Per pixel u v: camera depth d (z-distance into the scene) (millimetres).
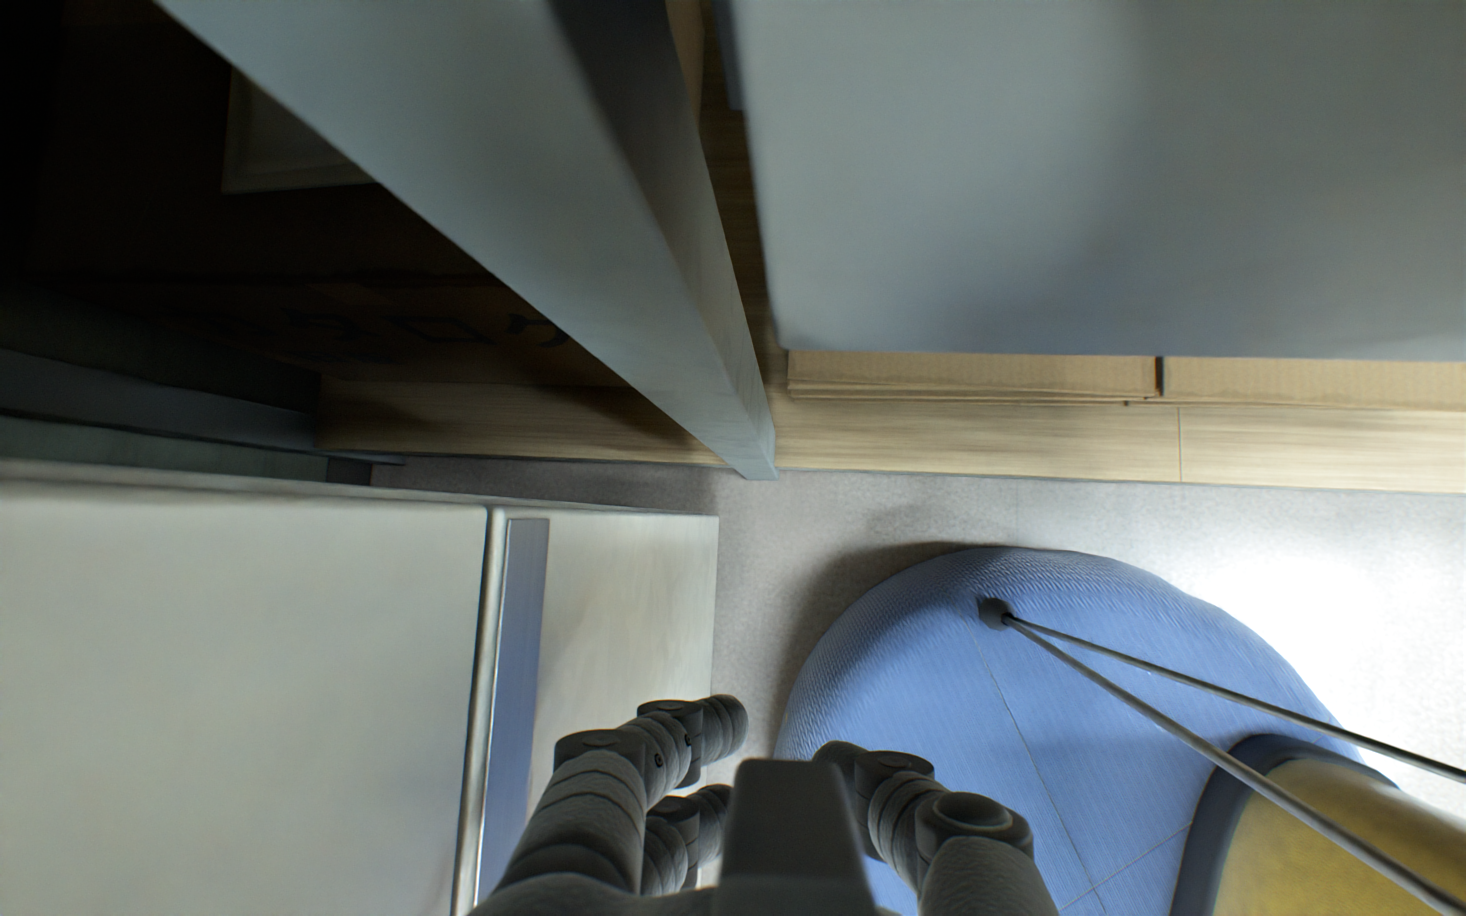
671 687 443
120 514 79
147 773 83
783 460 602
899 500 742
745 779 76
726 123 651
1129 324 90
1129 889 509
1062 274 74
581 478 786
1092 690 529
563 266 119
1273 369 495
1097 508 717
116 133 390
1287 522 694
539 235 106
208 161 380
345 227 365
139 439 532
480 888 173
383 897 133
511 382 629
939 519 734
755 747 725
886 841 165
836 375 532
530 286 131
